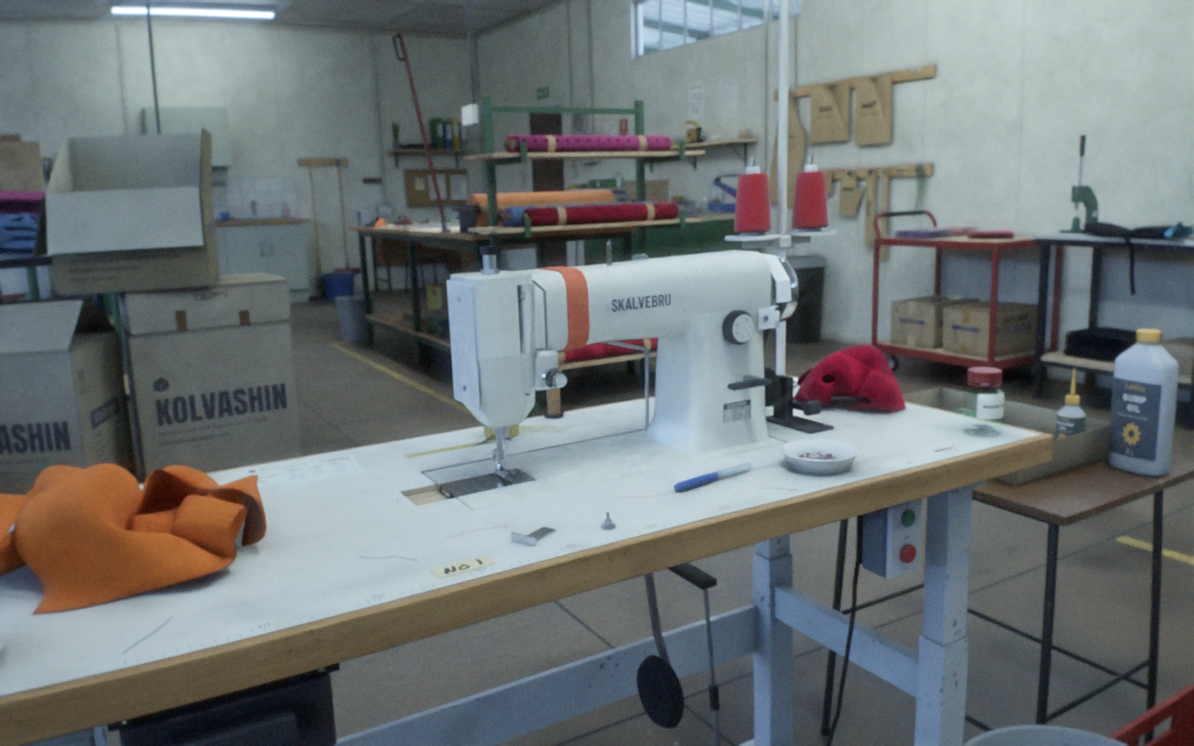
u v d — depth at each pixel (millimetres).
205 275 3347
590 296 1138
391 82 10709
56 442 3103
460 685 2109
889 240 5205
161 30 9430
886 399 1419
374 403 5004
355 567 906
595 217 4722
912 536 1195
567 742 1878
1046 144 4933
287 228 9816
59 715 690
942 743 1360
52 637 773
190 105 9680
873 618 2364
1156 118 4393
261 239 9700
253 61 9930
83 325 3438
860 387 1442
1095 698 1951
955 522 1305
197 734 765
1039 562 2668
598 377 5490
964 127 5369
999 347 4853
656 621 1150
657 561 962
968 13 5244
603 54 8682
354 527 1015
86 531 830
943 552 1312
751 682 2080
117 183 3590
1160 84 4350
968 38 5267
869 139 5960
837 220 6326
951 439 1279
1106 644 2178
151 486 944
